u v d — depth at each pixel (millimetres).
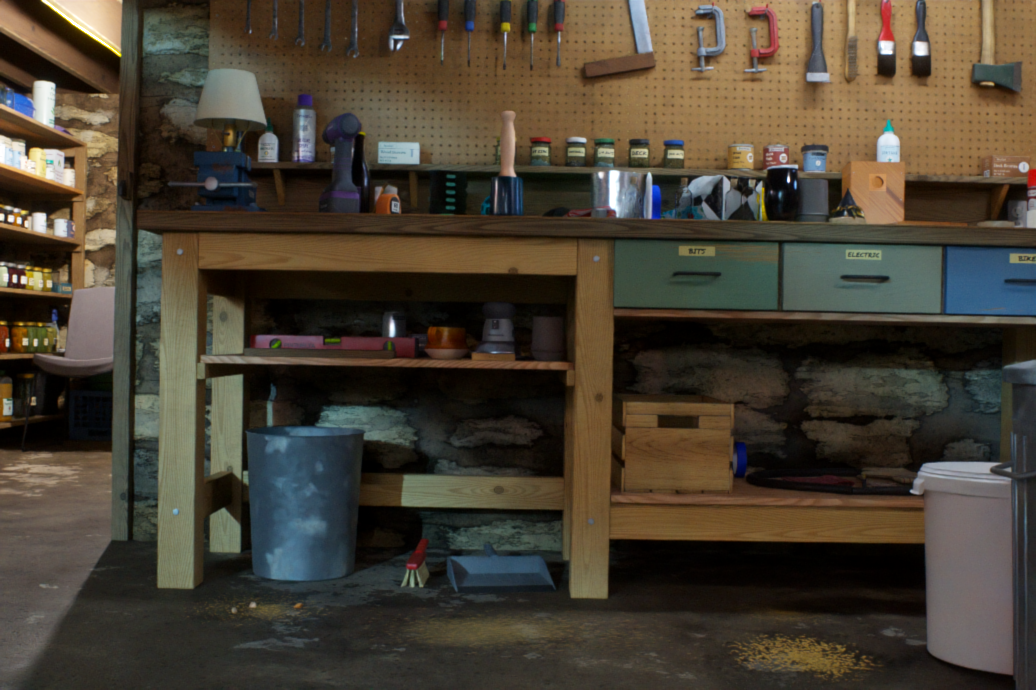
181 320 2701
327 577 2838
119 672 2018
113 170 6769
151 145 3328
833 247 2671
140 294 3327
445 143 3250
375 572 2954
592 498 2696
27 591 2628
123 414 3309
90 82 6472
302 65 3252
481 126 3249
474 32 3248
